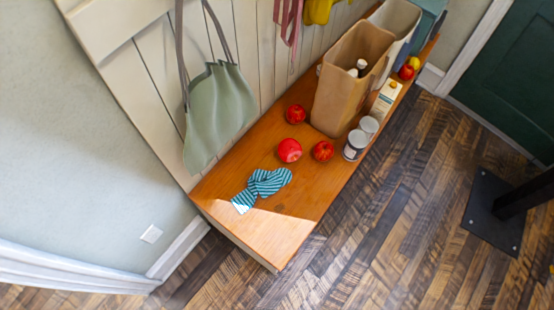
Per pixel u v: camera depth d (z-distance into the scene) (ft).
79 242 2.164
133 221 2.758
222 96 2.367
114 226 2.511
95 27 1.231
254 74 3.050
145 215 2.900
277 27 2.841
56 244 1.918
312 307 4.152
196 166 2.667
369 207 4.891
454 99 5.863
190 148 2.358
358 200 4.945
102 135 1.823
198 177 3.362
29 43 1.059
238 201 3.324
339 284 4.313
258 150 3.636
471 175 5.192
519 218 4.739
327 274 4.384
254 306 4.154
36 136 1.360
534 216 4.795
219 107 2.442
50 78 1.263
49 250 1.873
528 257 4.420
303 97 4.019
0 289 3.881
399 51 3.549
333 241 4.624
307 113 3.900
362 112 3.935
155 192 2.829
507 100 4.959
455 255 4.497
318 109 3.439
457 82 5.514
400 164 5.270
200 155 2.564
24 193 1.452
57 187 1.683
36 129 1.339
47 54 1.175
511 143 5.505
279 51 3.199
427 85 6.053
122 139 2.019
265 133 3.747
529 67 4.164
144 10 1.419
